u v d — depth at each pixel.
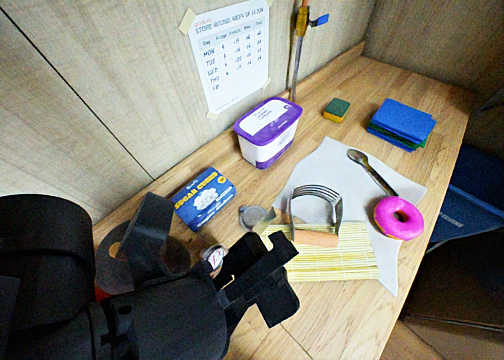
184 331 0.082
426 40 0.672
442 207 0.731
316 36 0.539
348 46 0.754
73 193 0.287
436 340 0.746
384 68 0.791
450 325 0.659
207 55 0.324
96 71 0.223
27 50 0.169
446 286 0.800
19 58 0.168
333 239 0.332
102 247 0.249
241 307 0.175
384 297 0.306
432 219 0.380
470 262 0.769
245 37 0.359
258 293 0.109
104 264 0.234
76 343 0.057
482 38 0.564
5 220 0.072
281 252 0.094
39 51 0.176
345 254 0.347
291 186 0.453
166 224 0.131
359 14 0.657
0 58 0.159
